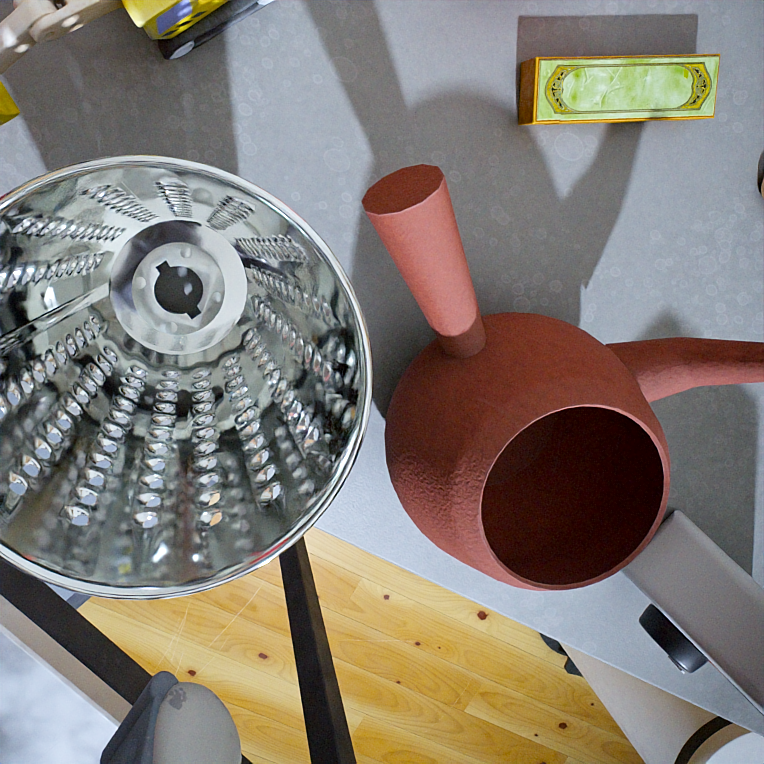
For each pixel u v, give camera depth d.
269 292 0.190
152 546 0.139
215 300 0.218
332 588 1.268
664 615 0.258
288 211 0.115
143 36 0.205
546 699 1.381
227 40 0.208
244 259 0.212
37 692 0.275
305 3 0.208
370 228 0.226
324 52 0.212
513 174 0.228
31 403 0.154
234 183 0.113
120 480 0.157
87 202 0.138
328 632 1.287
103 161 0.110
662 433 0.181
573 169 0.230
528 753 1.405
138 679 0.316
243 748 1.320
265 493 0.145
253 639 1.271
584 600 0.267
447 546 0.195
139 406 0.188
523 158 0.227
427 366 0.202
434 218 0.160
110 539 0.139
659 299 0.244
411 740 1.363
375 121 0.219
